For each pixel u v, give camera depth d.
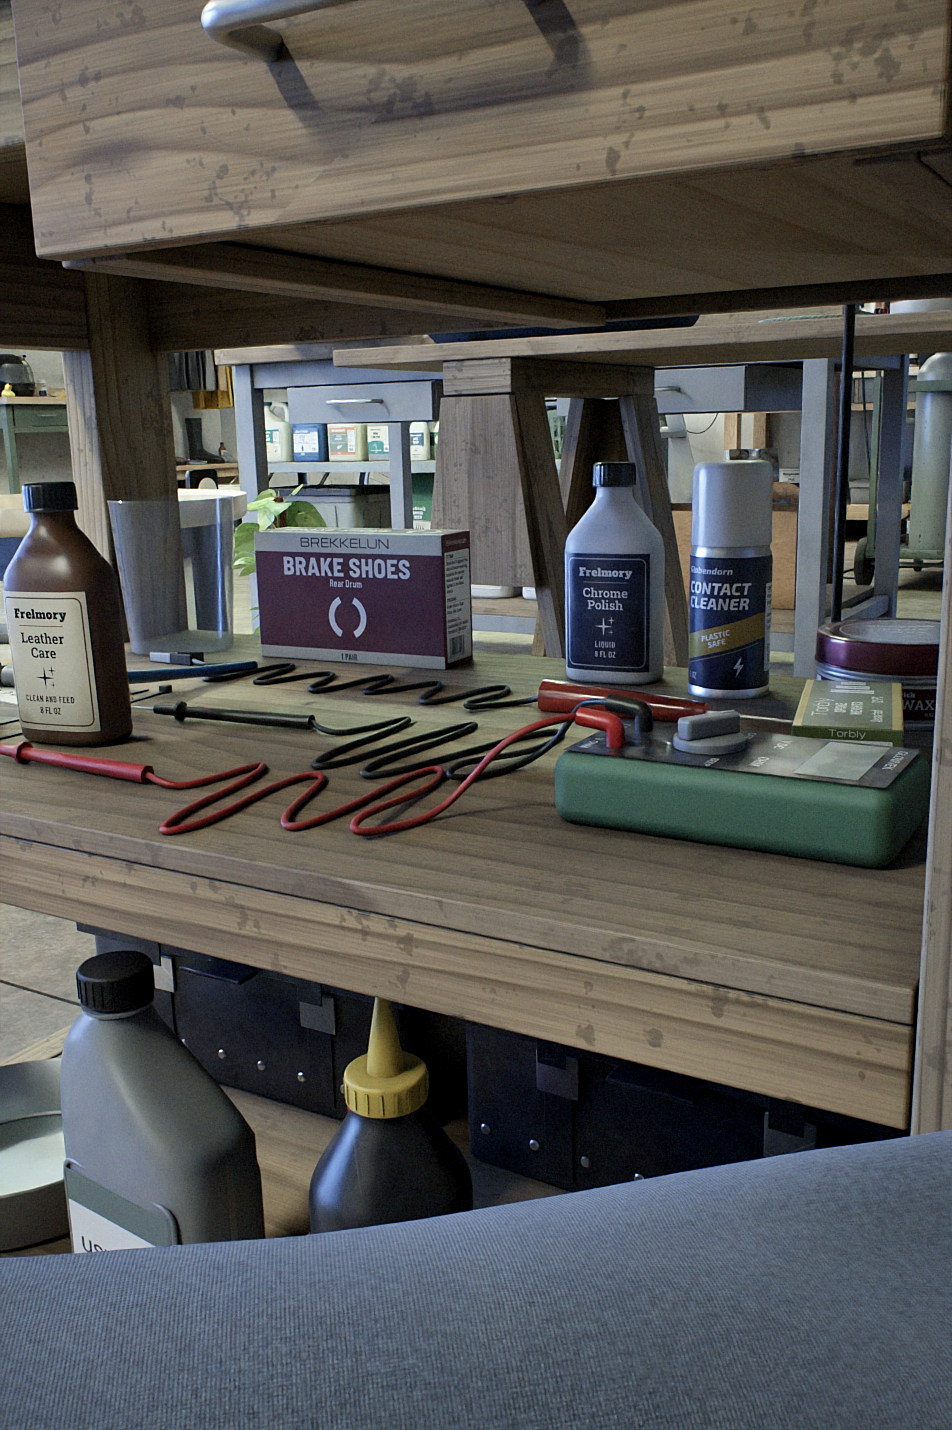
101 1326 0.221
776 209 0.495
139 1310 0.224
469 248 0.580
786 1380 0.211
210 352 8.604
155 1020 0.682
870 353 1.466
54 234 0.485
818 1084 0.412
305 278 0.584
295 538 0.962
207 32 0.391
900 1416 0.206
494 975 0.470
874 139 0.330
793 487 4.078
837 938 0.428
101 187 0.468
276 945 0.526
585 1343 0.215
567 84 0.369
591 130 0.368
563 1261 0.236
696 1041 0.432
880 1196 0.263
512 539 1.392
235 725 0.765
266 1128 0.945
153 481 1.101
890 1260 0.246
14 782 0.649
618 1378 0.210
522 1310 0.221
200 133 0.440
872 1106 0.404
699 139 0.353
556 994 0.458
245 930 0.533
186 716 0.775
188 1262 0.240
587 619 0.852
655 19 0.352
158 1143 0.641
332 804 0.597
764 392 2.657
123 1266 0.239
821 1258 0.245
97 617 0.702
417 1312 0.220
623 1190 0.278
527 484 1.383
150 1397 0.207
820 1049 0.409
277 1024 0.961
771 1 0.336
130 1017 0.669
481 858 0.516
